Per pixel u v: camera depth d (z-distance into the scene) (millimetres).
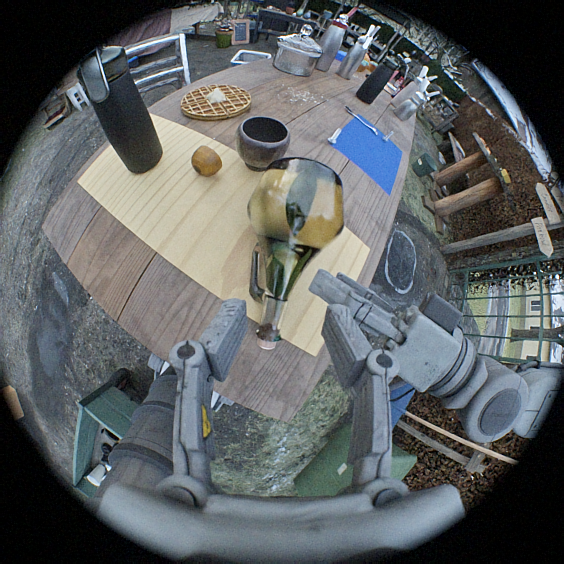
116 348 779
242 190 282
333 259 313
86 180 198
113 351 770
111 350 766
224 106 273
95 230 210
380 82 323
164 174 248
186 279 252
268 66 347
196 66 1044
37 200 550
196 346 64
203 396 52
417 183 1629
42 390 459
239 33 1034
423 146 1937
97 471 299
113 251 220
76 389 618
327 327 99
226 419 911
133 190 231
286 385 276
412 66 1818
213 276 260
